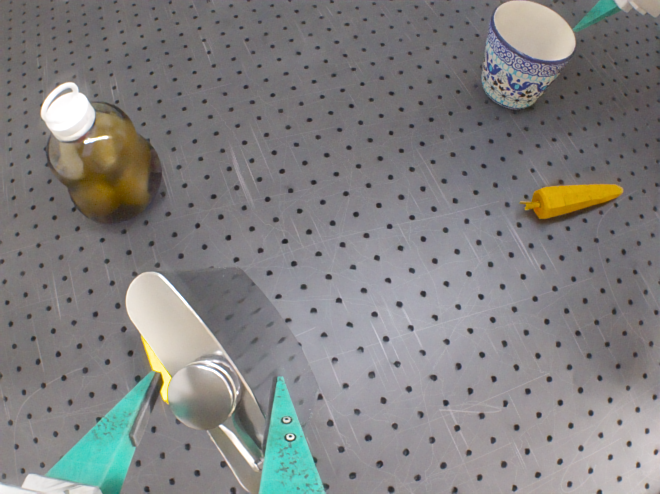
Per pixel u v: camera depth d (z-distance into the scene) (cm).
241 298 23.1
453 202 49.3
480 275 45.3
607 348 42.2
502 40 44.3
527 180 49.2
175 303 16.4
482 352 42.7
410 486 38.1
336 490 38.1
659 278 44.8
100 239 47.2
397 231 47.1
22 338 43.0
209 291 19.6
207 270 22.1
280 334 25.2
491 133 51.5
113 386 41.9
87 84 55.1
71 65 56.8
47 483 11.2
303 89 53.9
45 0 62.5
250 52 56.2
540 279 45.0
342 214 47.8
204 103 53.3
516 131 51.6
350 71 54.8
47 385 41.3
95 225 47.7
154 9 60.6
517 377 41.5
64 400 40.8
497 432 39.7
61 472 11.8
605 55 56.8
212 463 39.0
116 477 12.7
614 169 49.8
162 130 52.0
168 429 40.0
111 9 60.5
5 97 55.1
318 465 38.9
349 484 38.3
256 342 20.3
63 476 11.7
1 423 39.6
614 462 38.0
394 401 41.0
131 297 16.5
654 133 52.0
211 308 18.1
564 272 45.3
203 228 47.4
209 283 20.5
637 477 37.2
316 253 46.7
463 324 43.5
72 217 48.0
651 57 57.1
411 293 44.7
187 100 53.6
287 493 11.8
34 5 62.3
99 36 58.4
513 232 47.0
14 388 41.0
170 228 47.4
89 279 45.4
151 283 16.4
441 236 46.9
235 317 20.0
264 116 52.5
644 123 52.5
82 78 55.5
